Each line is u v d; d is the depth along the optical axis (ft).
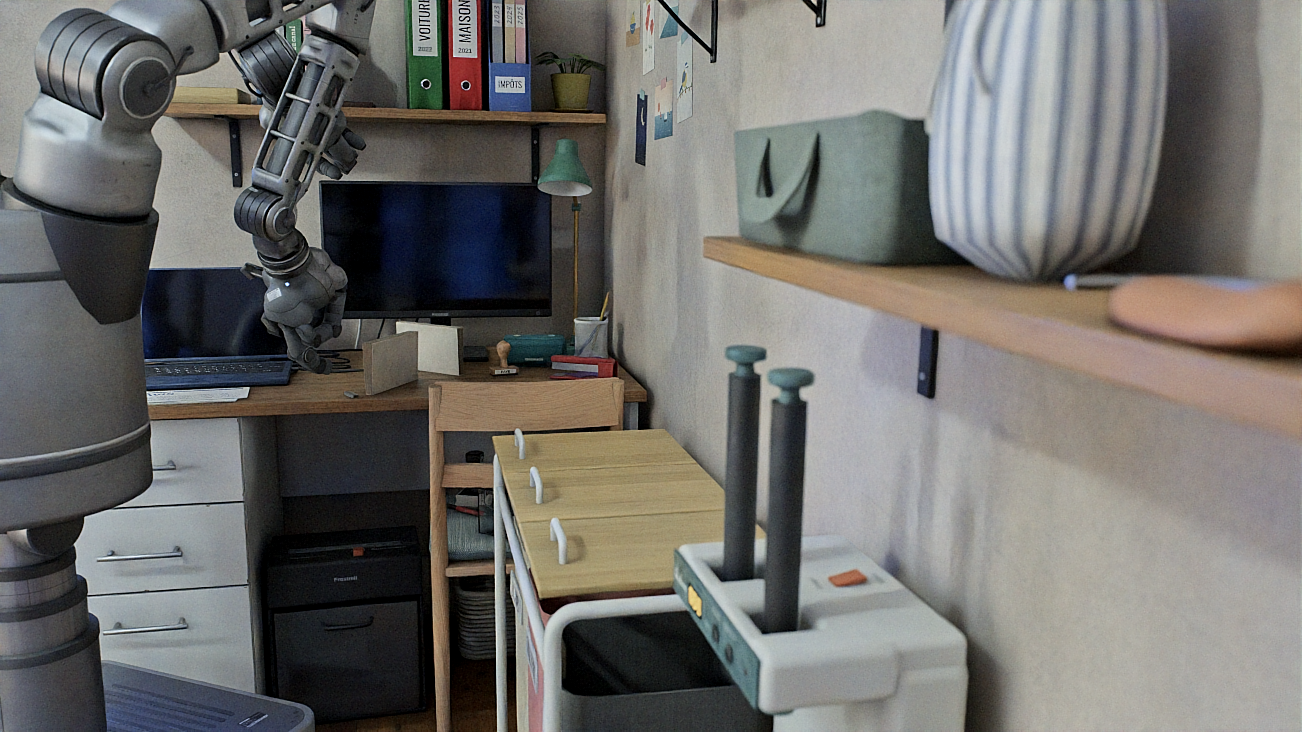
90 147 4.208
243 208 5.402
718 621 3.044
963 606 3.163
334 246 7.904
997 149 2.003
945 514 3.256
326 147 6.078
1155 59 1.937
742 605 3.063
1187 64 2.195
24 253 4.212
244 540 6.738
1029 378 2.792
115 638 6.670
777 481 2.863
